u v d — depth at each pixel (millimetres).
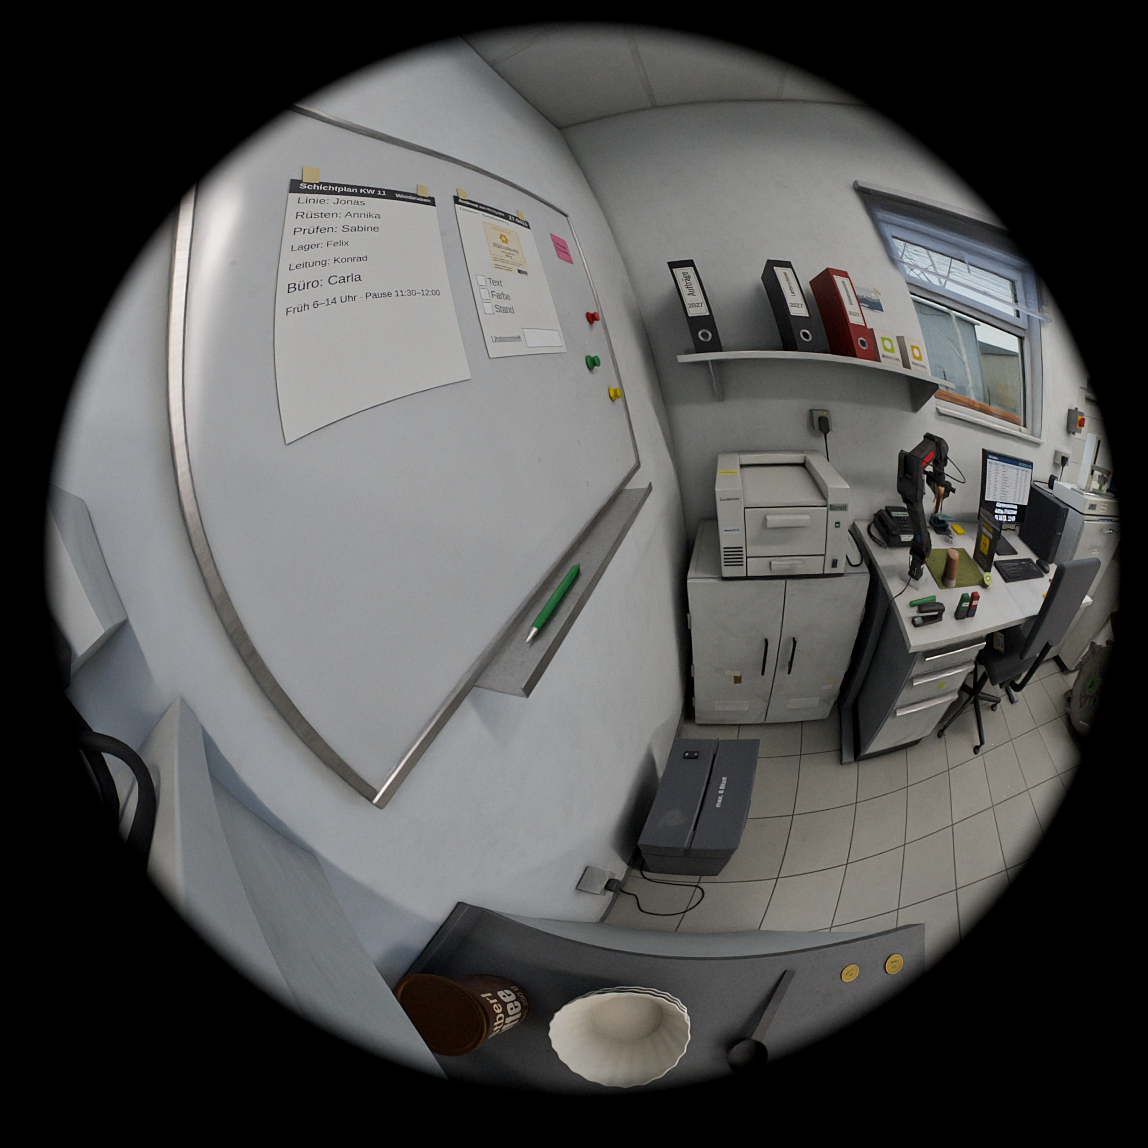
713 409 1193
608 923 640
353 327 179
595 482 591
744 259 797
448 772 291
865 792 731
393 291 203
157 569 60
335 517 198
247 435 120
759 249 737
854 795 756
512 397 384
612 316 781
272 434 140
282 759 134
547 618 373
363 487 219
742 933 366
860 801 711
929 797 444
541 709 455
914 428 809
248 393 111
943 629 514
